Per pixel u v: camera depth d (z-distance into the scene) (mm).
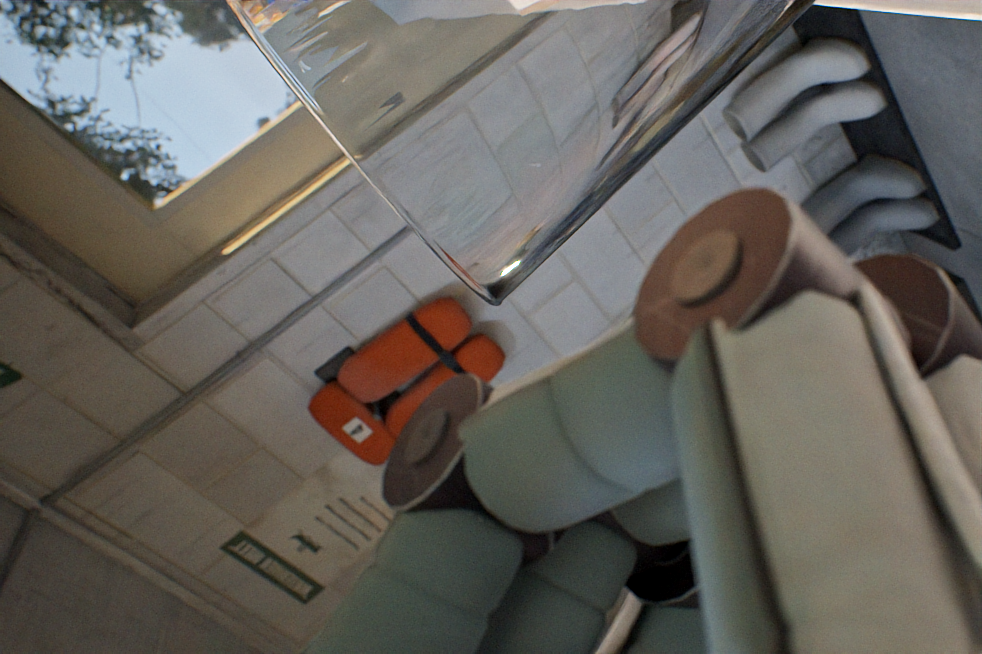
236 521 2600
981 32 1917
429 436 79
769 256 57
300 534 2688
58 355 2267
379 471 2704
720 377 53
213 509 2561
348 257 2425
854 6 294
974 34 1943
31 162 2230
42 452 2344
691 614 92
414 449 79
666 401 62
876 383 52
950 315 69
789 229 57
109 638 2279
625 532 89
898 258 76
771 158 2583
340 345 2510
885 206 2797
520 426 70
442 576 73
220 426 2477
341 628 72
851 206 2764
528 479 71
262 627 2764
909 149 2520
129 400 2366
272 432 2537
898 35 2210
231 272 2334
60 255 2287
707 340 56
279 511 2635
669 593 91
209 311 2350
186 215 2386
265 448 2550
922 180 2580
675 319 61
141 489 2467
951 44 2041
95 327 2273
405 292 2519
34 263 2176
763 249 58
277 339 2440
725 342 55
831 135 2846
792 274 56
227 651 2620
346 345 2516
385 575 74
